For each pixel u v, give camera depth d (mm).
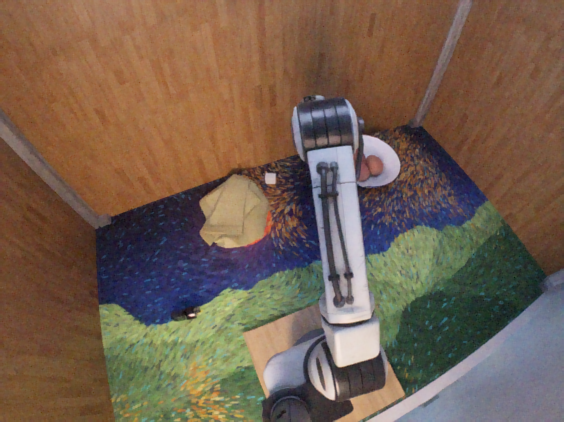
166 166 736
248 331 600
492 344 560
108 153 617
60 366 405
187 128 666
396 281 670
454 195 819
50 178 557
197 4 436
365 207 799
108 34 409
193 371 557
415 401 508
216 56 542
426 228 754
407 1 570
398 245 727
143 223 780
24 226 443
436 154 923
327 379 279
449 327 594
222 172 851
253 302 651
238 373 557
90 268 662
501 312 601
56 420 333
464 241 725
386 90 821
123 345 582
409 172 874
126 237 753
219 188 807
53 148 531
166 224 777
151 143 654
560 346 540
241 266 704
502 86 621
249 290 668
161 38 461
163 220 785
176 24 451
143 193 779
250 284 677
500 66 602
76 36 384
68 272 553
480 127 748
